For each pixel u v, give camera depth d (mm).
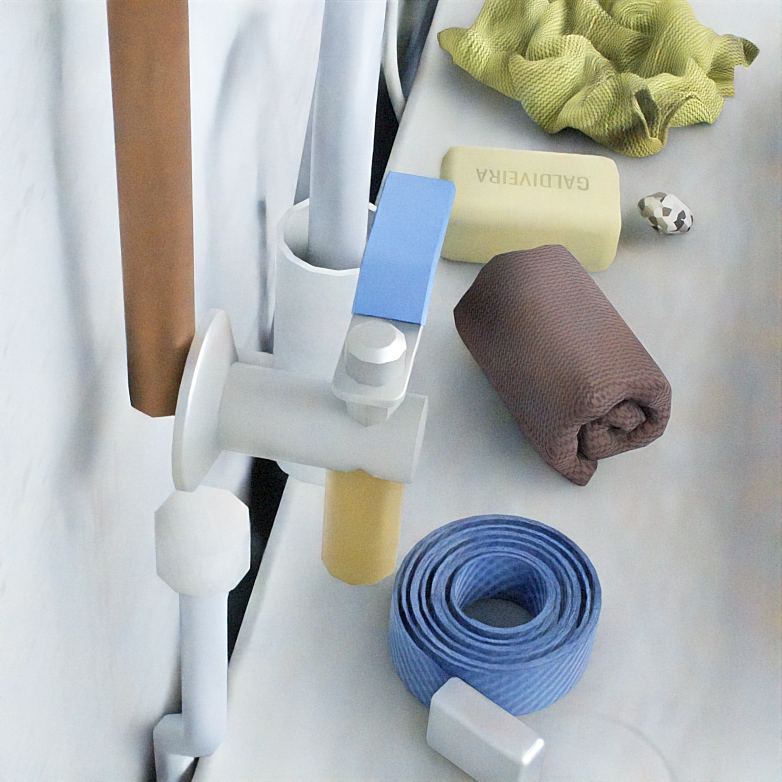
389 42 911
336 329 616
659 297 826
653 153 887
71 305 464
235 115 620
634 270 837
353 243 605
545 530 692
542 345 728
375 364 457
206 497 527
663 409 732
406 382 464
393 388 462
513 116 910
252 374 480
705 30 906
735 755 662
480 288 758
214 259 628
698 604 708
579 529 730
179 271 450
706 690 681
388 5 900
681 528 733
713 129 912
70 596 516
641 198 847
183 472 473
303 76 737
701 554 725
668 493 746
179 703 716
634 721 669
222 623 549
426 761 652
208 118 580
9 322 416
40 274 433
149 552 610
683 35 895
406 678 667
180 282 453
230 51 595
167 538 516
